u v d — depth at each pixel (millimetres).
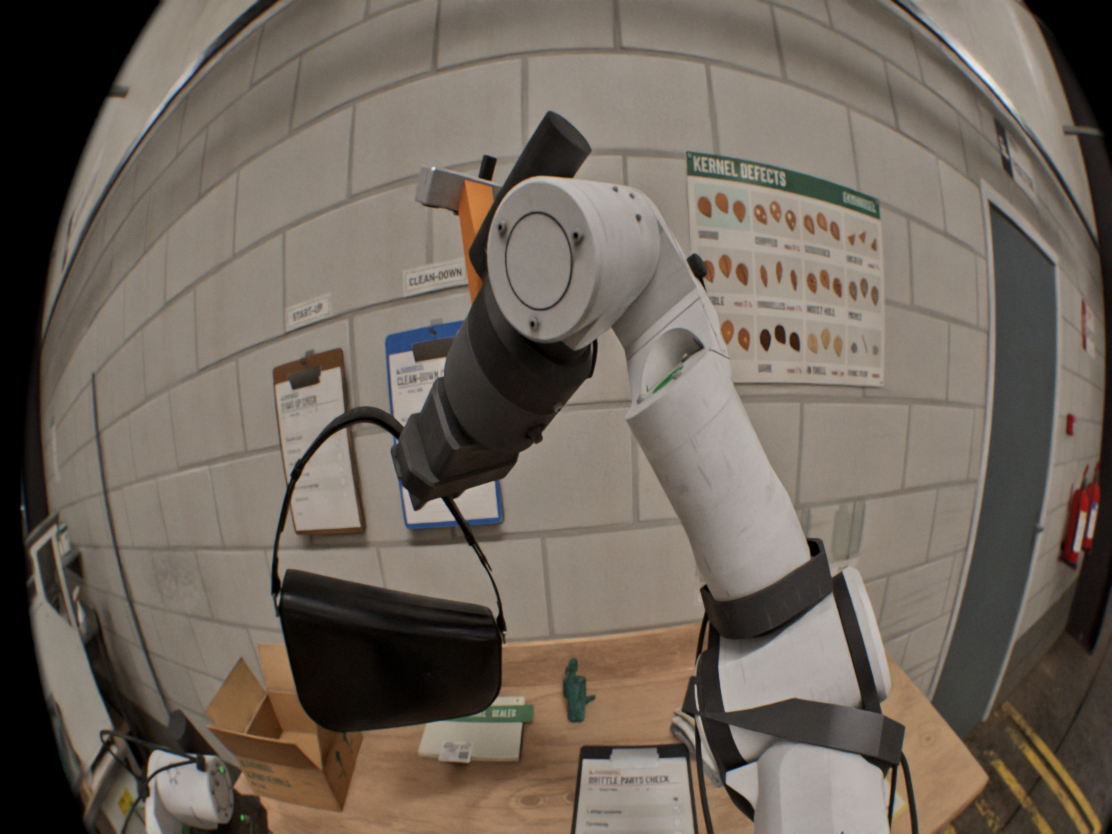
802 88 651
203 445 720
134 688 902
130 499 706
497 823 596
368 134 616
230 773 1016
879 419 853
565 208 155
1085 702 828
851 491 890
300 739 675
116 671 874
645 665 928
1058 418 937
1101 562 1072
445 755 708
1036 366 862
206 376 681
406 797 618
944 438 884
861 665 182
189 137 481
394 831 547
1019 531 1037
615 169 691
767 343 788
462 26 575
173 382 663
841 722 178
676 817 592
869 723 171
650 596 904
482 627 428
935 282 774
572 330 179
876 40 594
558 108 651
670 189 706
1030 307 802
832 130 676
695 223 722
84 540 682
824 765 171
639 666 927
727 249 737
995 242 743
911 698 685
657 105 660
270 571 822
